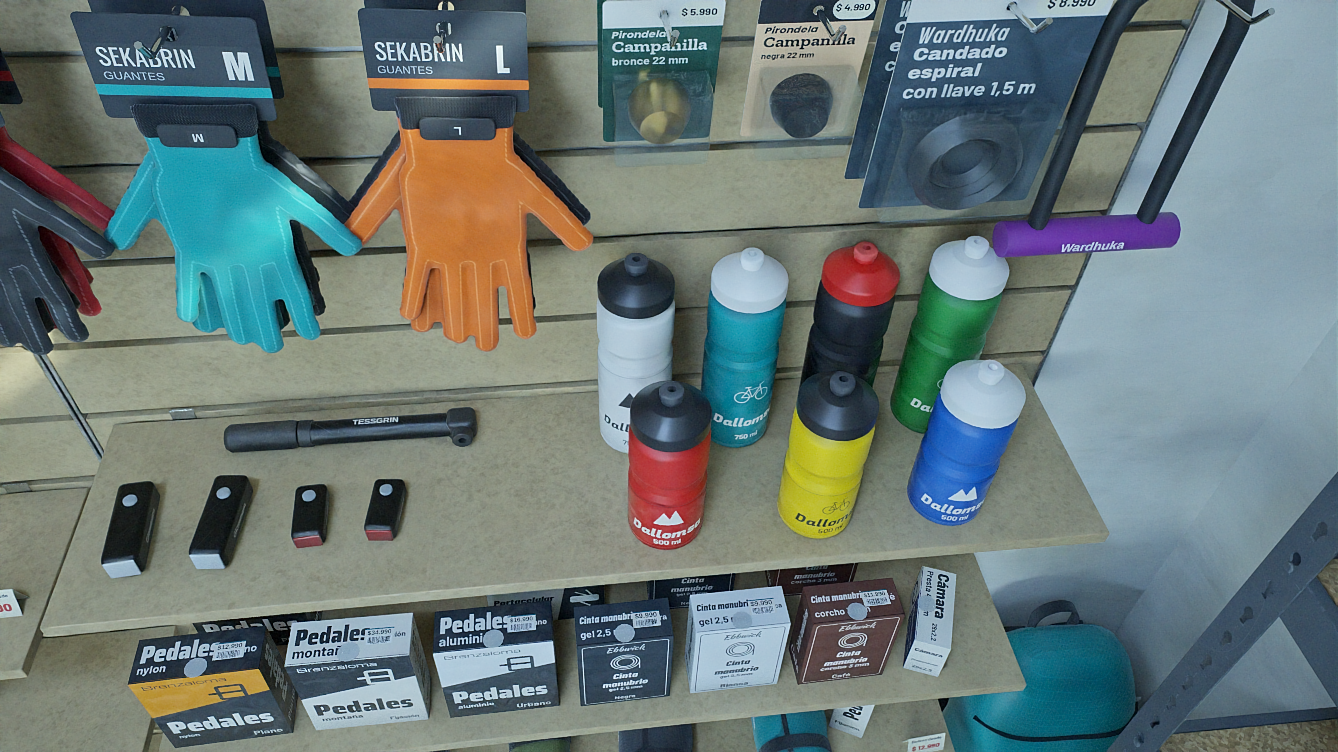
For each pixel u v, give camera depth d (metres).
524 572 0.937
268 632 1.063
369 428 1.023
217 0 0.672
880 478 1.029
